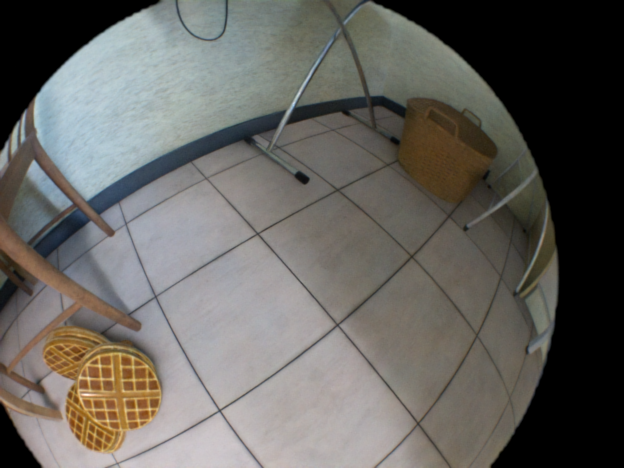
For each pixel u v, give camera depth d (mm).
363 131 909
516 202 654
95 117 453
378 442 372
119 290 553
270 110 824
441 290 528
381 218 644
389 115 1046
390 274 555
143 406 381
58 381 425
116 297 544
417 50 596
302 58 669
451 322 484
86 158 530
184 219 657
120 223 668
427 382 422
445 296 519
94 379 326
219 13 367
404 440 365
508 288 515
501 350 423
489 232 630
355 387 434
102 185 640
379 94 1045
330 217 645
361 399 421
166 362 468
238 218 650
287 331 498
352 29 580
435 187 677
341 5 416
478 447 296
